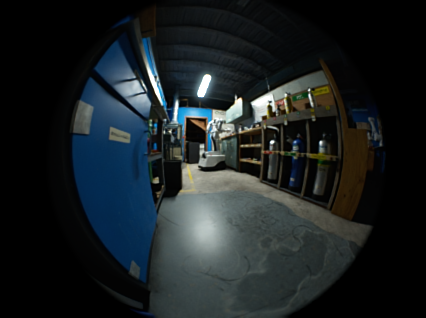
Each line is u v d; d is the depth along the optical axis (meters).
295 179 0.938
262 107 1.887
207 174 2.095
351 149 0.253
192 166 3.063
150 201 0.459
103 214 0.101
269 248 0.354
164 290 0.107
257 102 2.009
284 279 0.131
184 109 3.891
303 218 0.510
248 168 2.441
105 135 0.136
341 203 0.310
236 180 1.680
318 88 0.599
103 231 0.078
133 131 0.297
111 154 0.169
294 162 0.954
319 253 0.154
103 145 0.132
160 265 0.238
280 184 1.152
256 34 0.768
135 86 0.223
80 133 0.051
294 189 0.938
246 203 0.904
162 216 0.645
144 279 0.098
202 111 4.156
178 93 3.128
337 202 0.357
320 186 0.610
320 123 0.789
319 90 0.597
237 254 0.355
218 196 1.079
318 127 0.835
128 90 0.189
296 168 0.928
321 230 0.301
